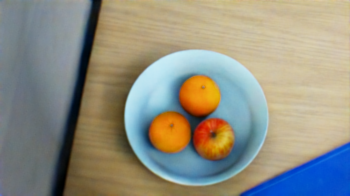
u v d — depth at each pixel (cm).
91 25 156.8
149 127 141.8
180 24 152.0
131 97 139.2
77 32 144.6
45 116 127.5
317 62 150.6
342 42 152.7
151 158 137.8
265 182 139.7
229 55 150.0
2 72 101.5
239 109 144.4
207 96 139.3
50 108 130.4
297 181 140.1
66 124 144.2
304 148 143.4
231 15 153.5
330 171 141.3
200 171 139.1
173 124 136.6
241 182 140.1
